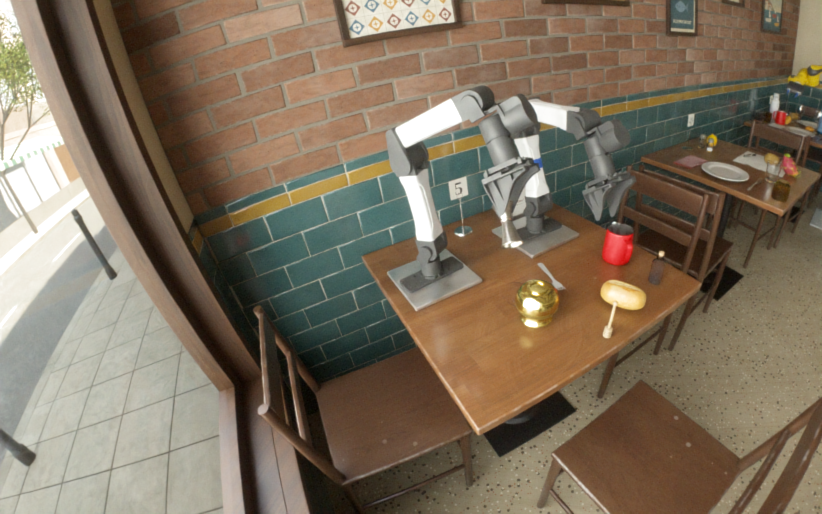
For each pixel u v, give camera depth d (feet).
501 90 3.917
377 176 3.909
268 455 2.921
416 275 3.613
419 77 3.522
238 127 3.117
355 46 3.142
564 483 3.689
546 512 3.455
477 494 3.852
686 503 2.001
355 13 2.948
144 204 2.516
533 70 3.926
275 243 3.826
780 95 6.927
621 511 2.151
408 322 3.171
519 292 2.783
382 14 3.035
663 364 4.651
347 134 3.557
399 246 4.297
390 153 2.851
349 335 4.837
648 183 4.055
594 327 2.653
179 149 2.990
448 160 4.123
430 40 3.357
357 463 3.049
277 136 3.312
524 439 4.294
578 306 2.887
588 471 2.514
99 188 2.162
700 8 4.348
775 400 3.458
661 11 4.121
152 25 2.363
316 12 2.851
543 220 3.771
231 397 3.349
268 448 2.985
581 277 3.184
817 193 6.977
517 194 2.450
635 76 4.546
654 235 4.982
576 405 4.546
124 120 2.166
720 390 3.956
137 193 2.453
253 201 3.517
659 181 3.878
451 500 3.855
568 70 4.107
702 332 4.877
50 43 1.558
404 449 3.096
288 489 2.616
